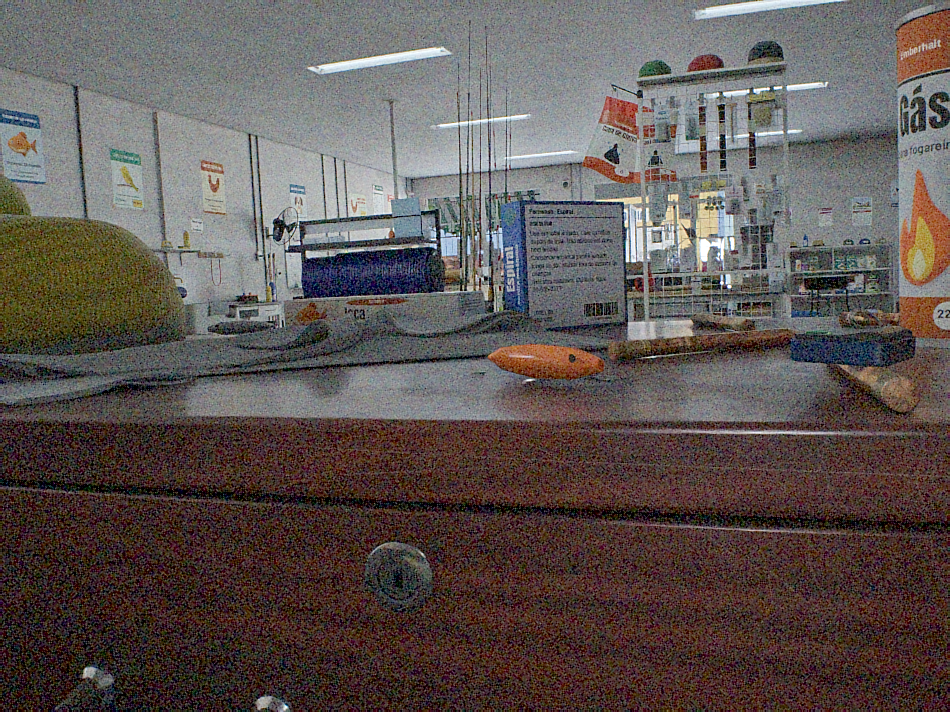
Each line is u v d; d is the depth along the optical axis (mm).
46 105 6605
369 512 294
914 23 420
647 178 4156
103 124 7238
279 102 8022
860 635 243
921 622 237
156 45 5943
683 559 259
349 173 12066
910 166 433
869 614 242
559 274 712
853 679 245
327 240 5406
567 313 719
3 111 6190
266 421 302
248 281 9470
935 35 410
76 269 594
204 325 7881
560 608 274
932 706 238
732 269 6411
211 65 6568
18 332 557
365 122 9247
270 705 314
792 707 252
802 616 248
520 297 701
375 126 9511
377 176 13039
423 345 576
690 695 263
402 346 577
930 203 423
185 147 8371
